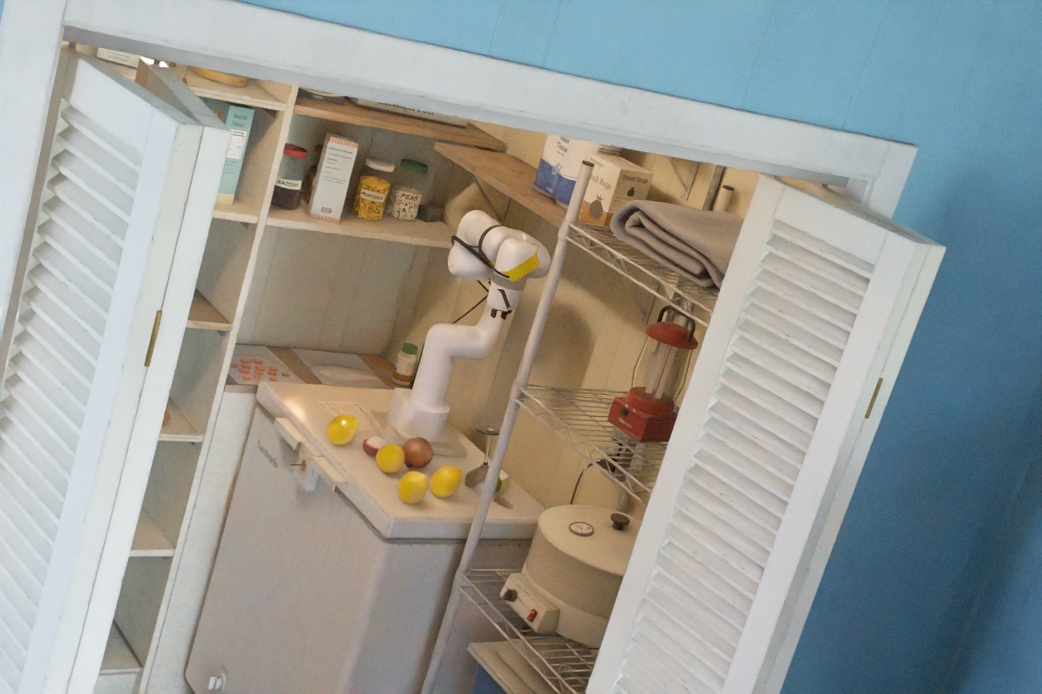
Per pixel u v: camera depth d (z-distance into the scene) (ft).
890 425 8.544
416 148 14.521
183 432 13.290
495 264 11.965
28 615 5.833
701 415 7.939
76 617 5.637
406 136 14.421
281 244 14.206
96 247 5.512
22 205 5.670
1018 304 8.676
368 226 13.535
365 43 6.088
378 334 15.095
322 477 12.062
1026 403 9.041
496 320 12.837
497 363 13.684
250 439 13.374
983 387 8.803
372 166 13.587
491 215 13.927
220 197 12.811
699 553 7.954
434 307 14.573
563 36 6.570
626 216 10.690
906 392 8.505
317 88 6.236
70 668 5.710
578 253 12.866
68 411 5.655
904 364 8.411
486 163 12.985
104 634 5.715
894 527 8.890
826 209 7.409
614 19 6.664
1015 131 8.138
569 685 10.357
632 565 8.264
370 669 11.903
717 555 7.912
